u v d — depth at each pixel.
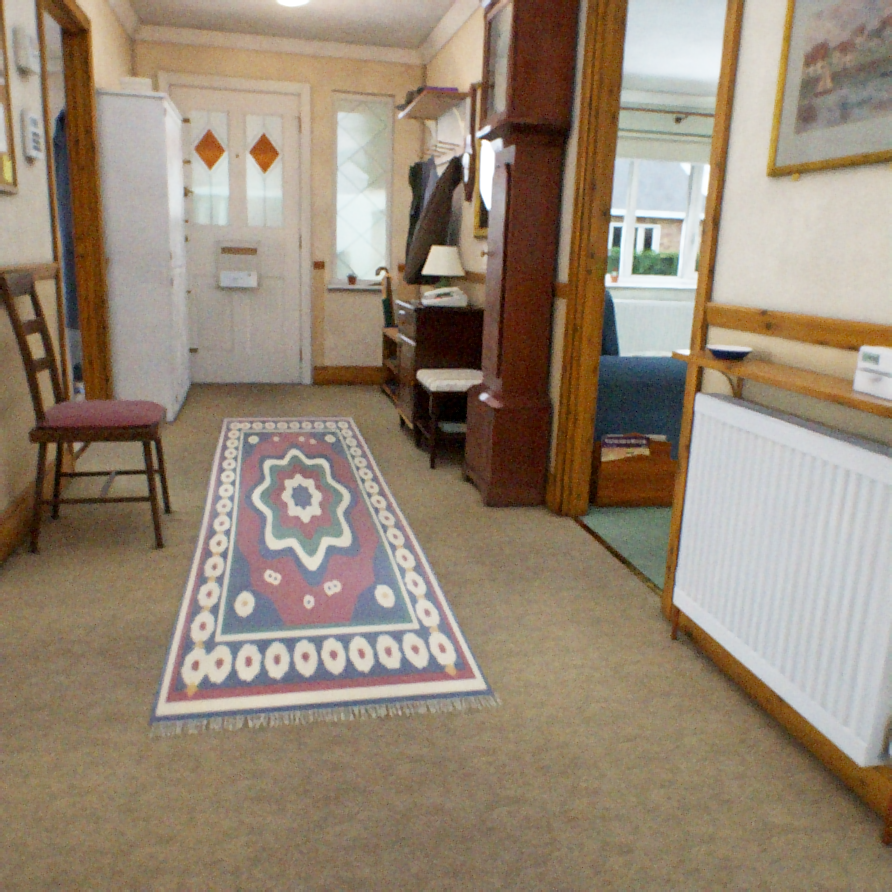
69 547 2.763
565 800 1.577
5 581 2.473
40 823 1.460
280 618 2.287
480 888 1.350
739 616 1.882
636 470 3.424
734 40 2.018
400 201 6.036
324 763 1.661
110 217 4.423
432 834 1.471
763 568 1.787
